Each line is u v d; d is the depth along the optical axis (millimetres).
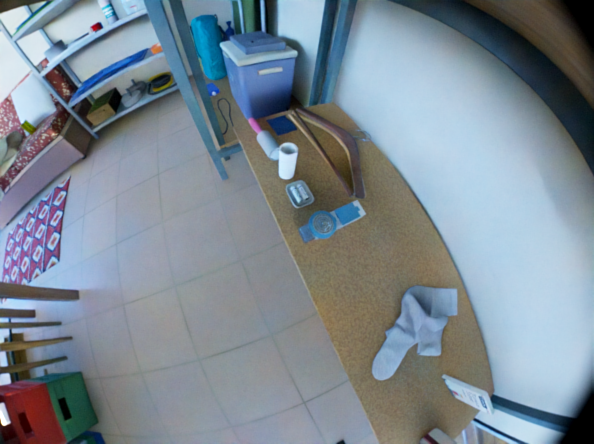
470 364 252
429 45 228
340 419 426
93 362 461
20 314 381
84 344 489
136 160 915
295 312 609
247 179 836
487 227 270
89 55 696
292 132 557
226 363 529
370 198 459
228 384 495
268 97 745
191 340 558
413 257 390
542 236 135
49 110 612
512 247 209
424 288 354
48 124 581
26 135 578
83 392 360
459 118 258
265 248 706
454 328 305
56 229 720
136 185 838
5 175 478
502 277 238
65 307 547
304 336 572
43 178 770
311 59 648
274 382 502
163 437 361
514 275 205
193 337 563
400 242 408
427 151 382
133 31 762
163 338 552
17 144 542
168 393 458
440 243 402
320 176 485
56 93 566
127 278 641
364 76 459
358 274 380
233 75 684
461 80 210
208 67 912
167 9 748
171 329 570
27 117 512
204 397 466
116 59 868
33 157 605
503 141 182
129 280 638
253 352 549
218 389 484
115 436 310
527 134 128
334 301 358
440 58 225
